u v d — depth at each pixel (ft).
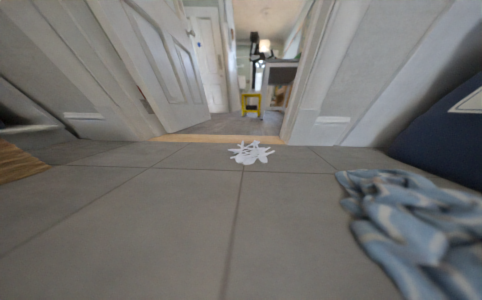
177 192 0.793
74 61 1.139
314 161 1.261
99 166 1.108
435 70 1.049
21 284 0.384
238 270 0.423
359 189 0.775
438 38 0.906
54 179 0.912
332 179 0.955
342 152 1.516
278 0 7.361
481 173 0.809
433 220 0.473
